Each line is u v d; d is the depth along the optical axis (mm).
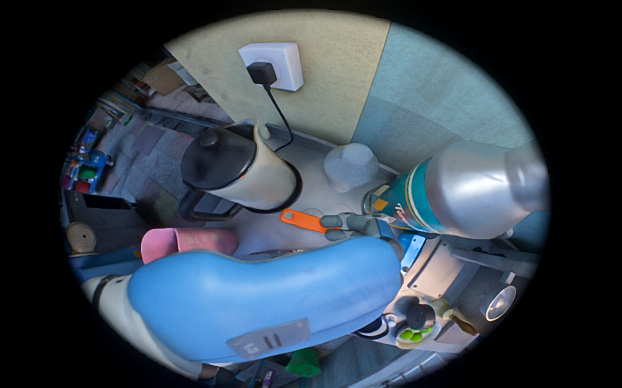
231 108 382
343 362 711
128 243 733
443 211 103
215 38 113
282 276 62
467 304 244
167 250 256
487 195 71
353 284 65
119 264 269
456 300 286
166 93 1547
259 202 267
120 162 1491
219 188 168
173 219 1231
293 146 392
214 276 51
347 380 504
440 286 295
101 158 1252
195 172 164
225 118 1309
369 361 575
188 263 52
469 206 83
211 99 1326
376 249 79
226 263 62
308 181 376
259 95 270
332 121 276
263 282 59
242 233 378
